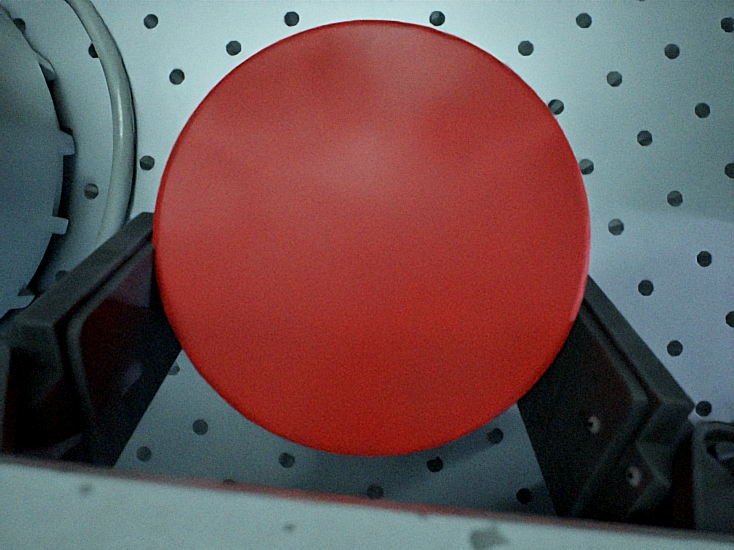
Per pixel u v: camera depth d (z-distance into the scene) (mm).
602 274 170
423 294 77
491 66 77
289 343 78
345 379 77
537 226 76
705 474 52
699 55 170
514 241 77
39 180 155
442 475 171
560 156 77
